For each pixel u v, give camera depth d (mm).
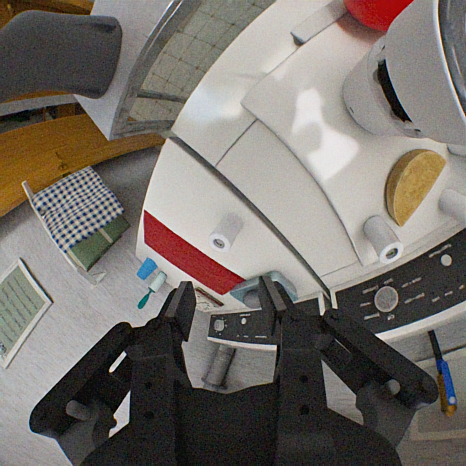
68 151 360
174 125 192
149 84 629
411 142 77
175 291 83
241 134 186
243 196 286
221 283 494
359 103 69
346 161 145
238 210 282
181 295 73
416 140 71
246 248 345
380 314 198
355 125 108
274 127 150
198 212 316
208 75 121
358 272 281
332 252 274
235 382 487
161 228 397
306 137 146
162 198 320
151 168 992
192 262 463
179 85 648
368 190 155
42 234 284
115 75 108
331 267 301
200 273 495
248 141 190
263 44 73
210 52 430
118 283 544
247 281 410
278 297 70
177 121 186
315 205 225
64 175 341
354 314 252
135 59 89
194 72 562
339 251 266
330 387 240
